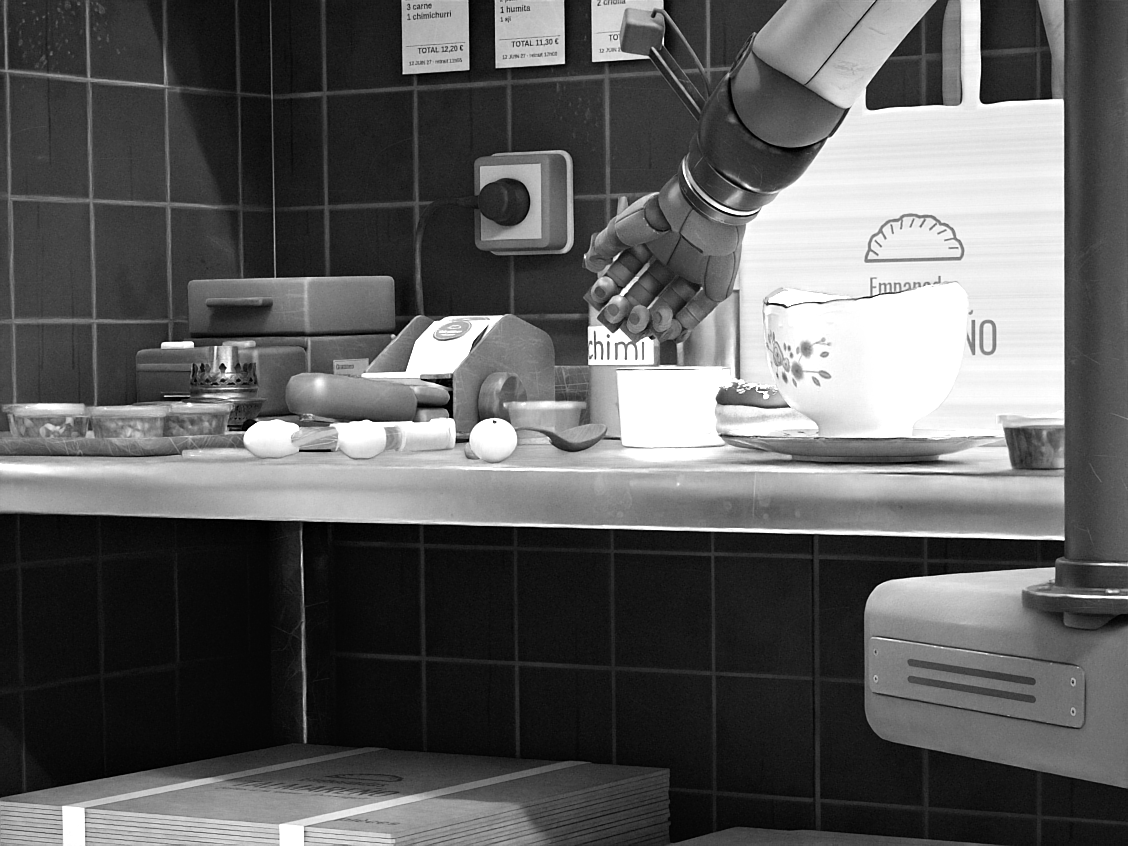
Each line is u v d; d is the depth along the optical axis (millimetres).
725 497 2039
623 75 2761
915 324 2081
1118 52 1396
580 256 2795
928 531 1965
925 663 1536
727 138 2040
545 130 2806
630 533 2786
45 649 2722
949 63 2572
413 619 2914
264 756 2771
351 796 2519
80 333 2748
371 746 2948
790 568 2705
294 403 2440
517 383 2659
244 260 2933
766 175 2047
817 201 2461
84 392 2754
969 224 2395
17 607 2691
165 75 2834
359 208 2917
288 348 2695
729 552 2736
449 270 2869
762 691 2726
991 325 2391
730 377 2424
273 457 2304
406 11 2865
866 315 2086
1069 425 1425
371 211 2910
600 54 2761
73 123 2733
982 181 2388
